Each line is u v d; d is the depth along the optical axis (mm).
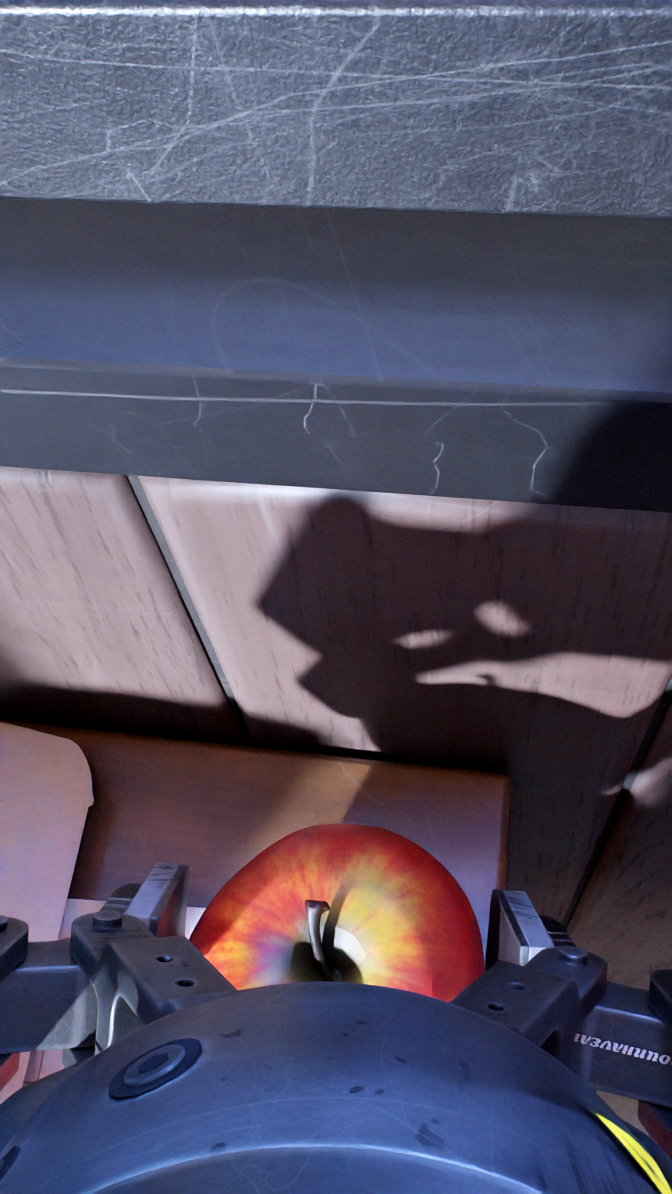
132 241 168
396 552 191
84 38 148
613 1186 78
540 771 279
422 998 97
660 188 156
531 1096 86
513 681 232
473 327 153
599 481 164
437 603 206
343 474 172
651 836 314
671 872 343
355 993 96
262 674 249
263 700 263
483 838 267
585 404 147
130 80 152
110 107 157
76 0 144
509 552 186
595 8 134
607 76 141
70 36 148
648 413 147
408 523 182
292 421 160
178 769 284
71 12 145
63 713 293
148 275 164
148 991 141
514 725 254
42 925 255
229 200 169
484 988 151
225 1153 70
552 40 138
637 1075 170
